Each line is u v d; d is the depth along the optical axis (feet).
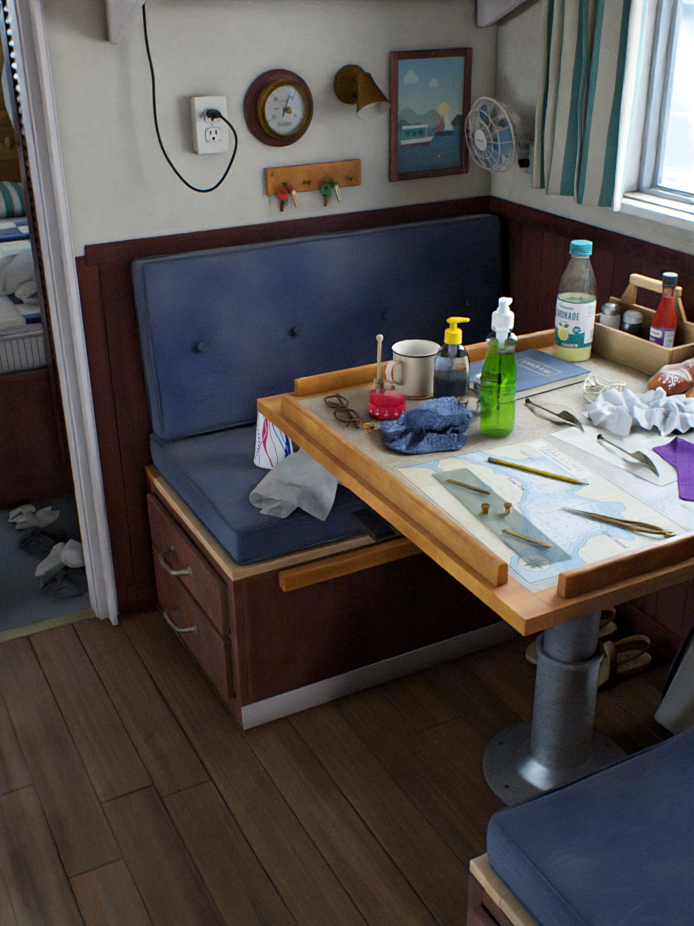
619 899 4.024
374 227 8.308
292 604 7.039
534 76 7.919
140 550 8.459
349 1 7.541
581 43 6.925
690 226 6.677
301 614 7.109
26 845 6.314
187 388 7.662
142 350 7.688
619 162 6.802
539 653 6.383
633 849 4.236
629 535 4.733
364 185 8.157
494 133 7.819
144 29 6.828
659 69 7.055
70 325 7.439
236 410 7.890
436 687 7.647
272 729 7.248
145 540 8.446
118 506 8.214
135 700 7.550
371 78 7.542
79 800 6.650
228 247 7.731
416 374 6.167
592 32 6.754
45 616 8.540
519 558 4.561
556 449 5.576
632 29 6.548
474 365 6.589
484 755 6.954
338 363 8.167
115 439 7.984
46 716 7.400
